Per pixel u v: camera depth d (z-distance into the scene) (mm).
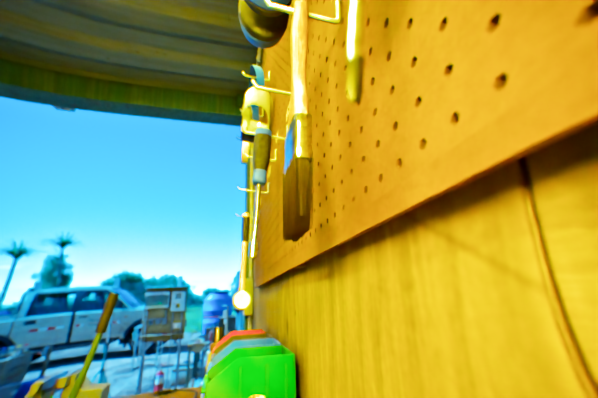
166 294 5270
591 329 122
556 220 130
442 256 193
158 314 5271
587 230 121
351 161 283
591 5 110
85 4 1388
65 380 1122
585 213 122
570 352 129
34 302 8808
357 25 120
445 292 190
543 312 135
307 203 247
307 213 244
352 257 329
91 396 1150
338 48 329
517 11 129
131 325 8947
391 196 212
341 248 361
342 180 309
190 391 1304
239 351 601
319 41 402
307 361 501
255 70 813
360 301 307
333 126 337
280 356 519
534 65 120
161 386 4931
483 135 139
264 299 1104
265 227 958
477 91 143
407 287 228
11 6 1476
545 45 117
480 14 146
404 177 197
